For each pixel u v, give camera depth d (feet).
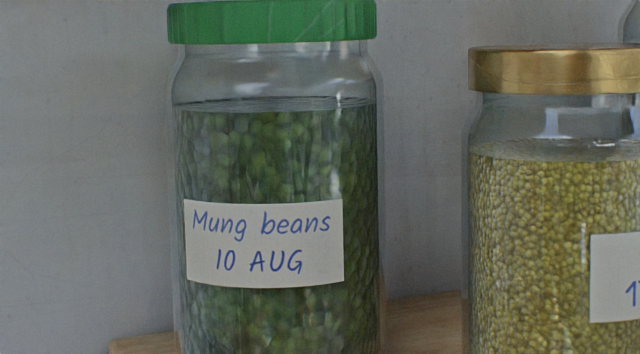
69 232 1.584
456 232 1.859
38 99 1.542
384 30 1.754
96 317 1.616
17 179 1.544
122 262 1.622
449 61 1.812
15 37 1.518
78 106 1.566
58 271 1.584
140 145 1.611
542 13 1.876
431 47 1.794
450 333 1.597
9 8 1.510
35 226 1.562
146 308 1.647
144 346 1.569
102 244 1.606
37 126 1.546
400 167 1.798
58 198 1.571
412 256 1.829
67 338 1.602
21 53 1.524
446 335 1.588
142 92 1.603
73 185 1.578
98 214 1.598
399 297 1.829
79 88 1.564
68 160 1.570
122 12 1.576
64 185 1.572
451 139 1.832
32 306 1.575
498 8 1.838
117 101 1.589
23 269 1.563
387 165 1.788
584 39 1.920
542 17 1.877
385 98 1.771
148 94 1.607
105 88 1.579
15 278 1.560
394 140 1.787
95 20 1.561
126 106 1.595
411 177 1.809
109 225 1.607
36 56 1.533
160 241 1.643
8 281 1.556
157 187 1.630
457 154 1.841
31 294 1.572
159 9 1.598
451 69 1.815
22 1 1.516
